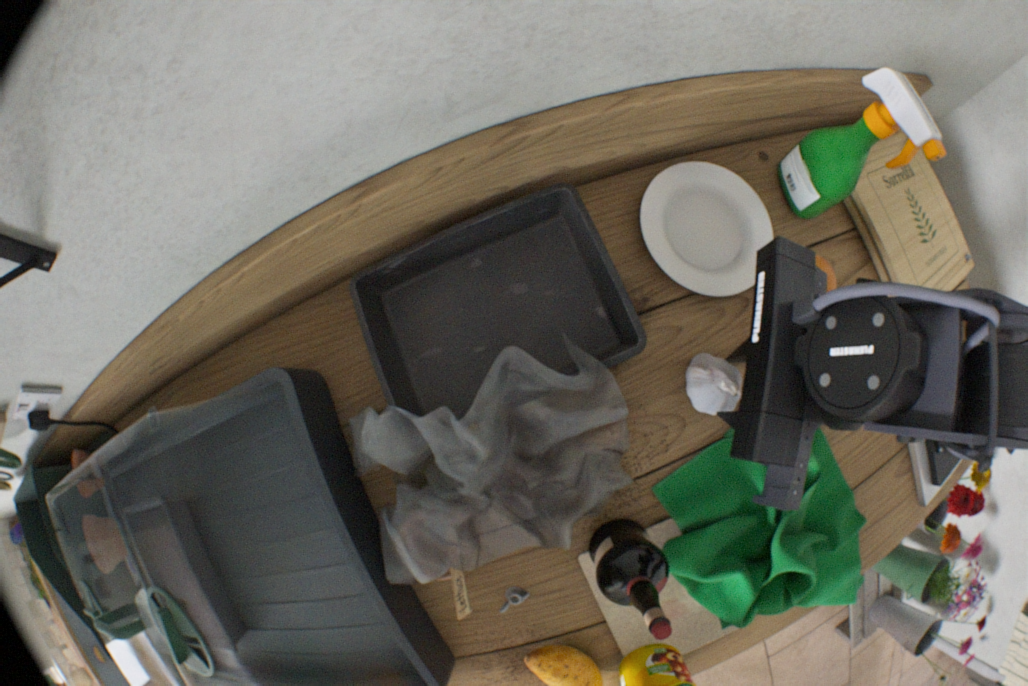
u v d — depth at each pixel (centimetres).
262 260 27.1
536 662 30.0
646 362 38.2
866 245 39.2
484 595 35.6
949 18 16.6
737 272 37.5
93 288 16.1
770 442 17.3
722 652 34.6
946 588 59.5
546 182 37.0
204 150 15.4
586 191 40.0
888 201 36.9
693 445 37.4
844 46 25.6
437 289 38.5
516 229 38.5
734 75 28.9
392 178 27.5
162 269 21.7
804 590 29.8
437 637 32.9
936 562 69.0
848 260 39.6
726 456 37.0
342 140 22.3
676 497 36.1
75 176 8.1
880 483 36.7
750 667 113.0
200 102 12.2
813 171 33.3
